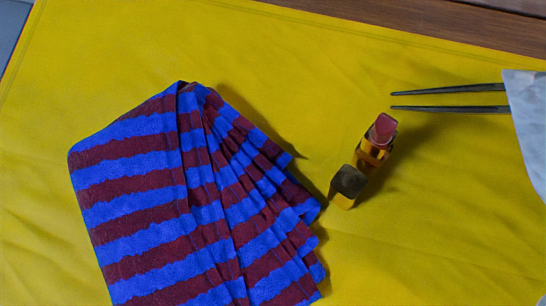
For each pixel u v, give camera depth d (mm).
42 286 384
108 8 445
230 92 421
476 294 374
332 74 423
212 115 389
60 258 389
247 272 364
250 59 428
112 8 445
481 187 394
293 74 424
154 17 441
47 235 394
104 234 365
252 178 375
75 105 422
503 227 386
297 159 404
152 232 353
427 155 402
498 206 390
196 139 377
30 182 405
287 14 439
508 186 394
